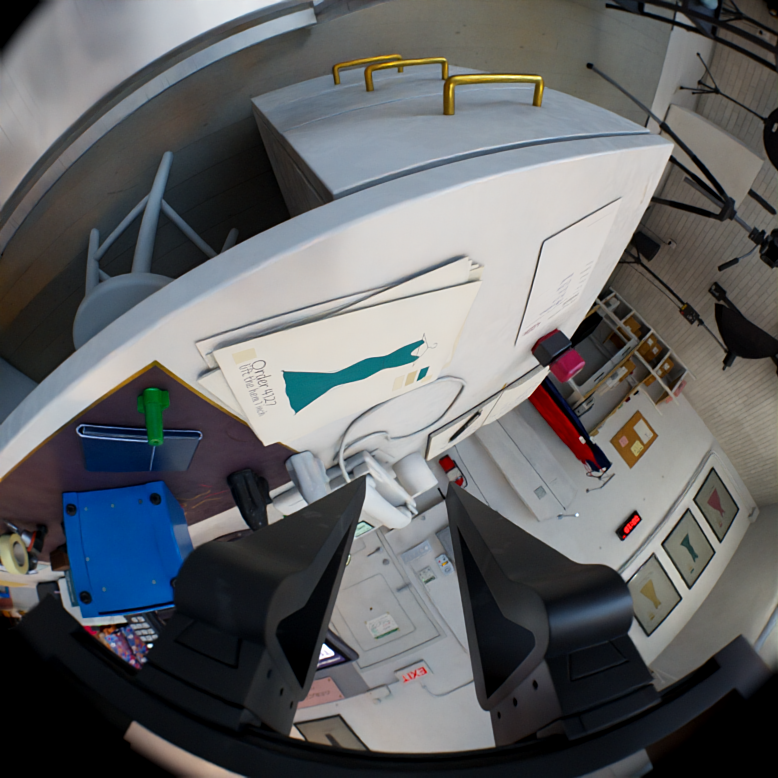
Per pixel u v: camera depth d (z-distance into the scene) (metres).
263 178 0.700
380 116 0.239
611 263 0.401
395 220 0.147
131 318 0.114
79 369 0.098
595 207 0.244
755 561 1.224
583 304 0.472
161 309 0.115
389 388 0.280
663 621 1.501
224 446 0.215
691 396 2.864
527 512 2.555
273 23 0.335
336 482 0.377
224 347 0.143
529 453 2.740
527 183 0.174
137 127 0.399
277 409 0.206
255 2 0.088
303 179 0.219
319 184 0.175
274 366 0.171
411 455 0.593
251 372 0.163
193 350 0.134
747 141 1.143
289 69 0.510
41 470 0.098
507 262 0.235
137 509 0.166
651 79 0.998
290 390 0.199
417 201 0.145
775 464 1.628
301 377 0.195
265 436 0.224
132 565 0.130
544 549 0.058
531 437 2.837
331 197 0.160
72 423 0.104
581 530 2.360
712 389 2.512
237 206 0.716
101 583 0.100
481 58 0.689
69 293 0.515
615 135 0.230
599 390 2.842
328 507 0.076
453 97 0.216
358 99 0.298
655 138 0.233
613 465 2.687
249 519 0.236
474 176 0.155
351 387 0.242
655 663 1.184
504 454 2.764
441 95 0.285
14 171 0.056
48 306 0.476
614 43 0.751
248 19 0.112
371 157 0.179
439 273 0.192
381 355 0.229
